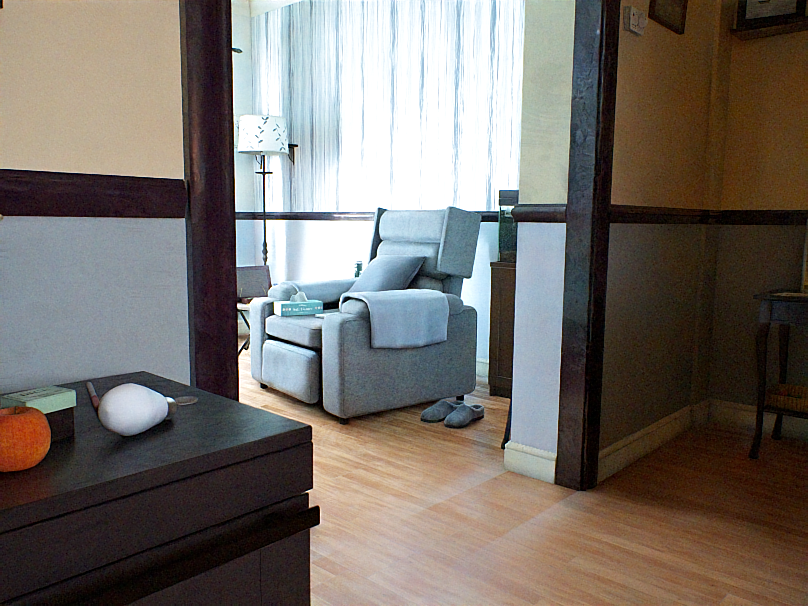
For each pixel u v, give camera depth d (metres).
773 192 2.941
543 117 2.329
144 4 1.071
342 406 3.017
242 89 5.338
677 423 2.955
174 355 1.165
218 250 1.190
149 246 1.114
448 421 3.042
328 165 4.866
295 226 5.179
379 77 4.457
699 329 3.034
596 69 2.172
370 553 1.893
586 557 1.883
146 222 1.106
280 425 0.807
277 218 5.303
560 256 2.330
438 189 4.200
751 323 3.046
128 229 1.085
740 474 2.522
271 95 5.241
